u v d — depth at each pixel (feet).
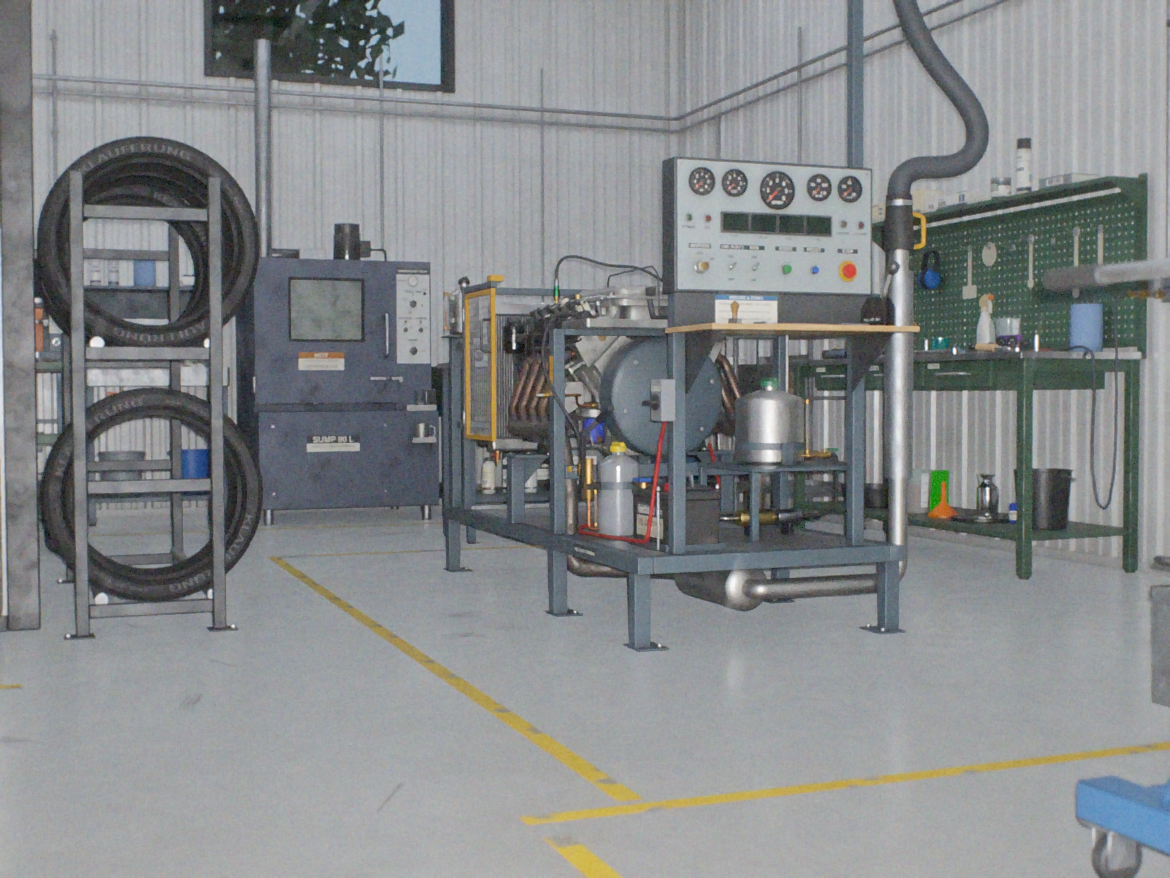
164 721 10.802
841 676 12.432
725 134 30.899
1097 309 19.504
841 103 26.420
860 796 8.736
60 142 28.317
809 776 9.200
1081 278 6.468
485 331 31.532
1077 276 6.489
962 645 13.913
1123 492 19.392
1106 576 19.011
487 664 13.054
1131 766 9.382
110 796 8.780
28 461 14.913
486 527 18.193
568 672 12.668
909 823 8.180
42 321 26.982
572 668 12.851
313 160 30.082
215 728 10.575
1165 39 18.829
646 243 32.810
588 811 8.444
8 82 14.722
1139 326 19.179
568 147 32.065
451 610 16.307
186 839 7.930
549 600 16.007
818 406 27.404
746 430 15.863
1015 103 21.777
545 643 14.139
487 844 7.838
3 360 14.803
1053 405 21.093
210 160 15.027
